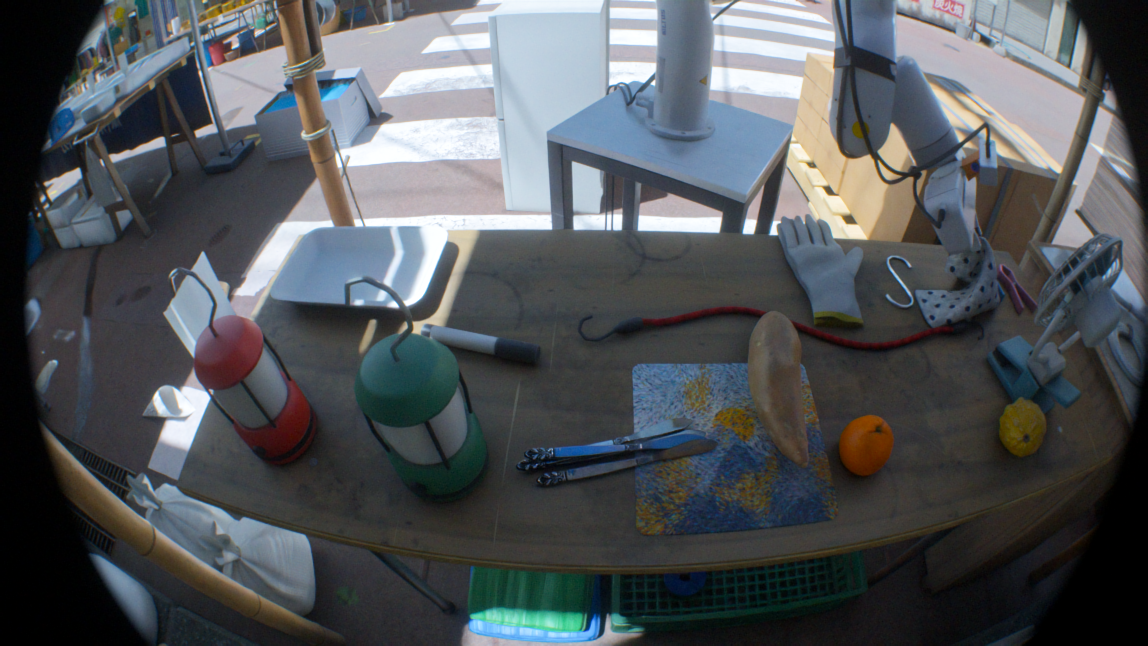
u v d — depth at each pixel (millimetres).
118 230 1953
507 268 649
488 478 444
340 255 671
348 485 429
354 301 566
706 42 729
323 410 489
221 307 1334
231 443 447
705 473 444
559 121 1681
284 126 2282
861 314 585
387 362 347
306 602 819
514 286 626
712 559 383
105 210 1804
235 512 399
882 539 377
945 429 453
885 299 603
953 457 426
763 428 476
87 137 1391
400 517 410
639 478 443
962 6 6020
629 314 591
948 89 1760
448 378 356
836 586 904
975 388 488
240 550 748
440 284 629
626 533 405
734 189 722
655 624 809
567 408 500
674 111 812
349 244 674
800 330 565
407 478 396
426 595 799
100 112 1389
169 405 1236
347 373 527
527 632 864
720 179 741
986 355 523
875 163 550
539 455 444
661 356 546
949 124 481
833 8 479
